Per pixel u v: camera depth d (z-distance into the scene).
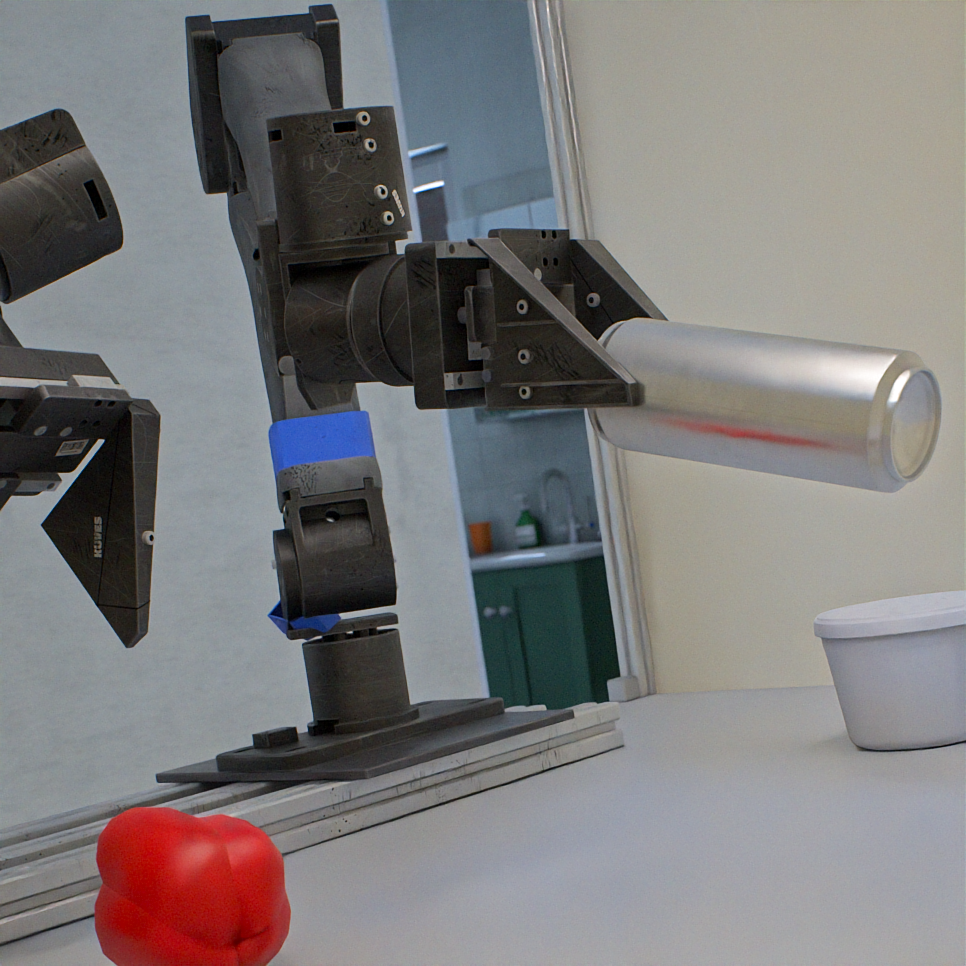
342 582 1.213
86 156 0.895
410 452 4.007
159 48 3.546
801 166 1.452
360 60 3.930
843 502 1.483
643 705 1.558
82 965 0.904
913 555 1.455
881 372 0.807
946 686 1.151
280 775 1.187
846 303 1.451
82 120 3.414
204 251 3.612
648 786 1.173
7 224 0.878
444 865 1.019
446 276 0.889
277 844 1.110
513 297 0.885
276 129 0.938
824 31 1.421
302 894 0.996
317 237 0.940
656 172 1.530
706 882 0.892
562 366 0.877
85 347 3.406
